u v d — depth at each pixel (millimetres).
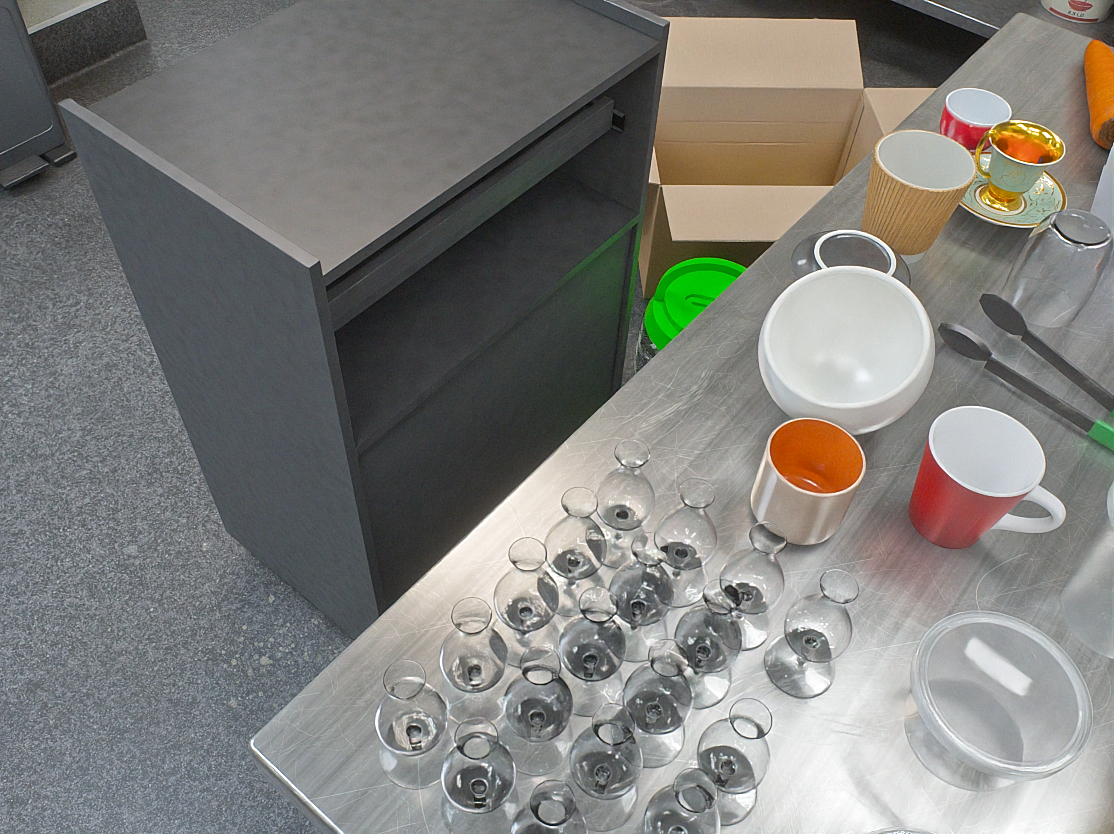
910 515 873
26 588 1755
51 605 1737
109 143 1079
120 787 1547
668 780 725
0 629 1705
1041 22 1424
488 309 1344
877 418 851
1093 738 757
